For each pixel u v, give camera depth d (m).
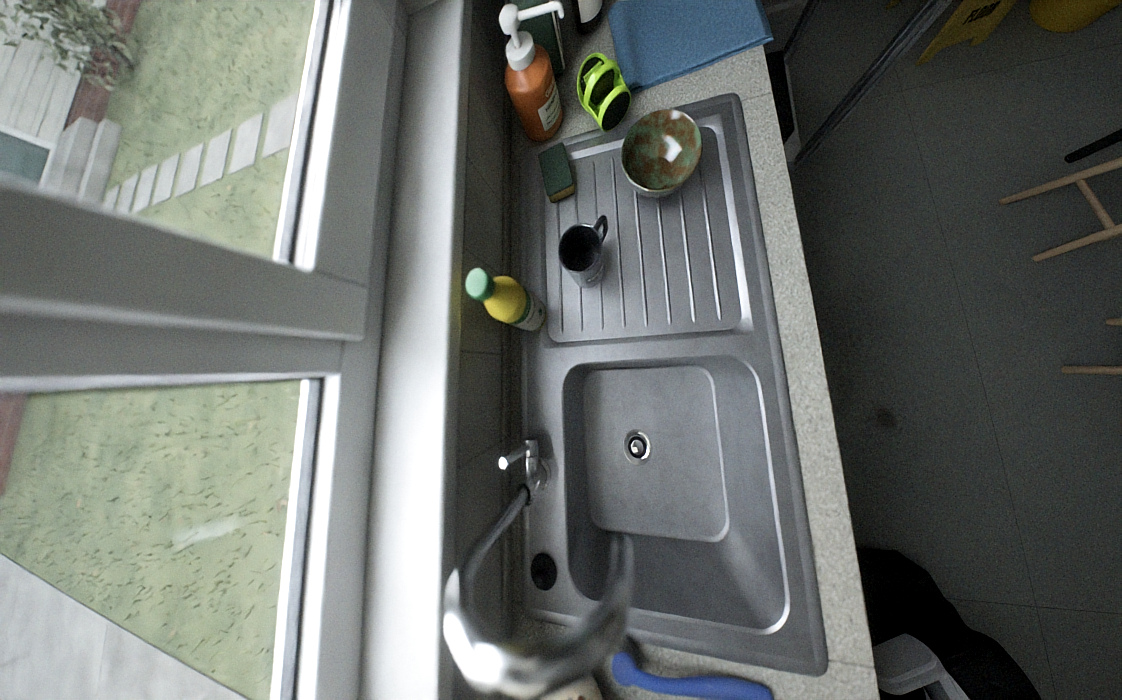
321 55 0.299
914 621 0.789
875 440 1.017
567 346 0.487
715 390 0.558
